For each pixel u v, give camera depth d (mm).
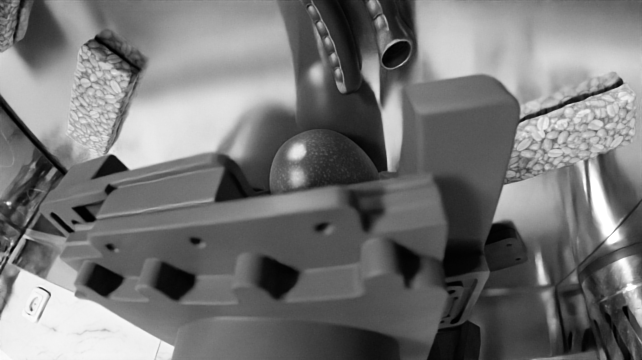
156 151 240
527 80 138
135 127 220
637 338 184
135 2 139
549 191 199
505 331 322
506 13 115
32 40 161
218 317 52
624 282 224
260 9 137
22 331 481
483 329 333
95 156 264
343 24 125
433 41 135
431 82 53
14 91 206
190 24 148
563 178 185
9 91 207
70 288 518
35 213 455
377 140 193
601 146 140
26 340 464
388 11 114
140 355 422
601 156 162
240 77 171
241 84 175
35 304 527
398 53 138
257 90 177
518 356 296
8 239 587
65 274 547
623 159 158
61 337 462
